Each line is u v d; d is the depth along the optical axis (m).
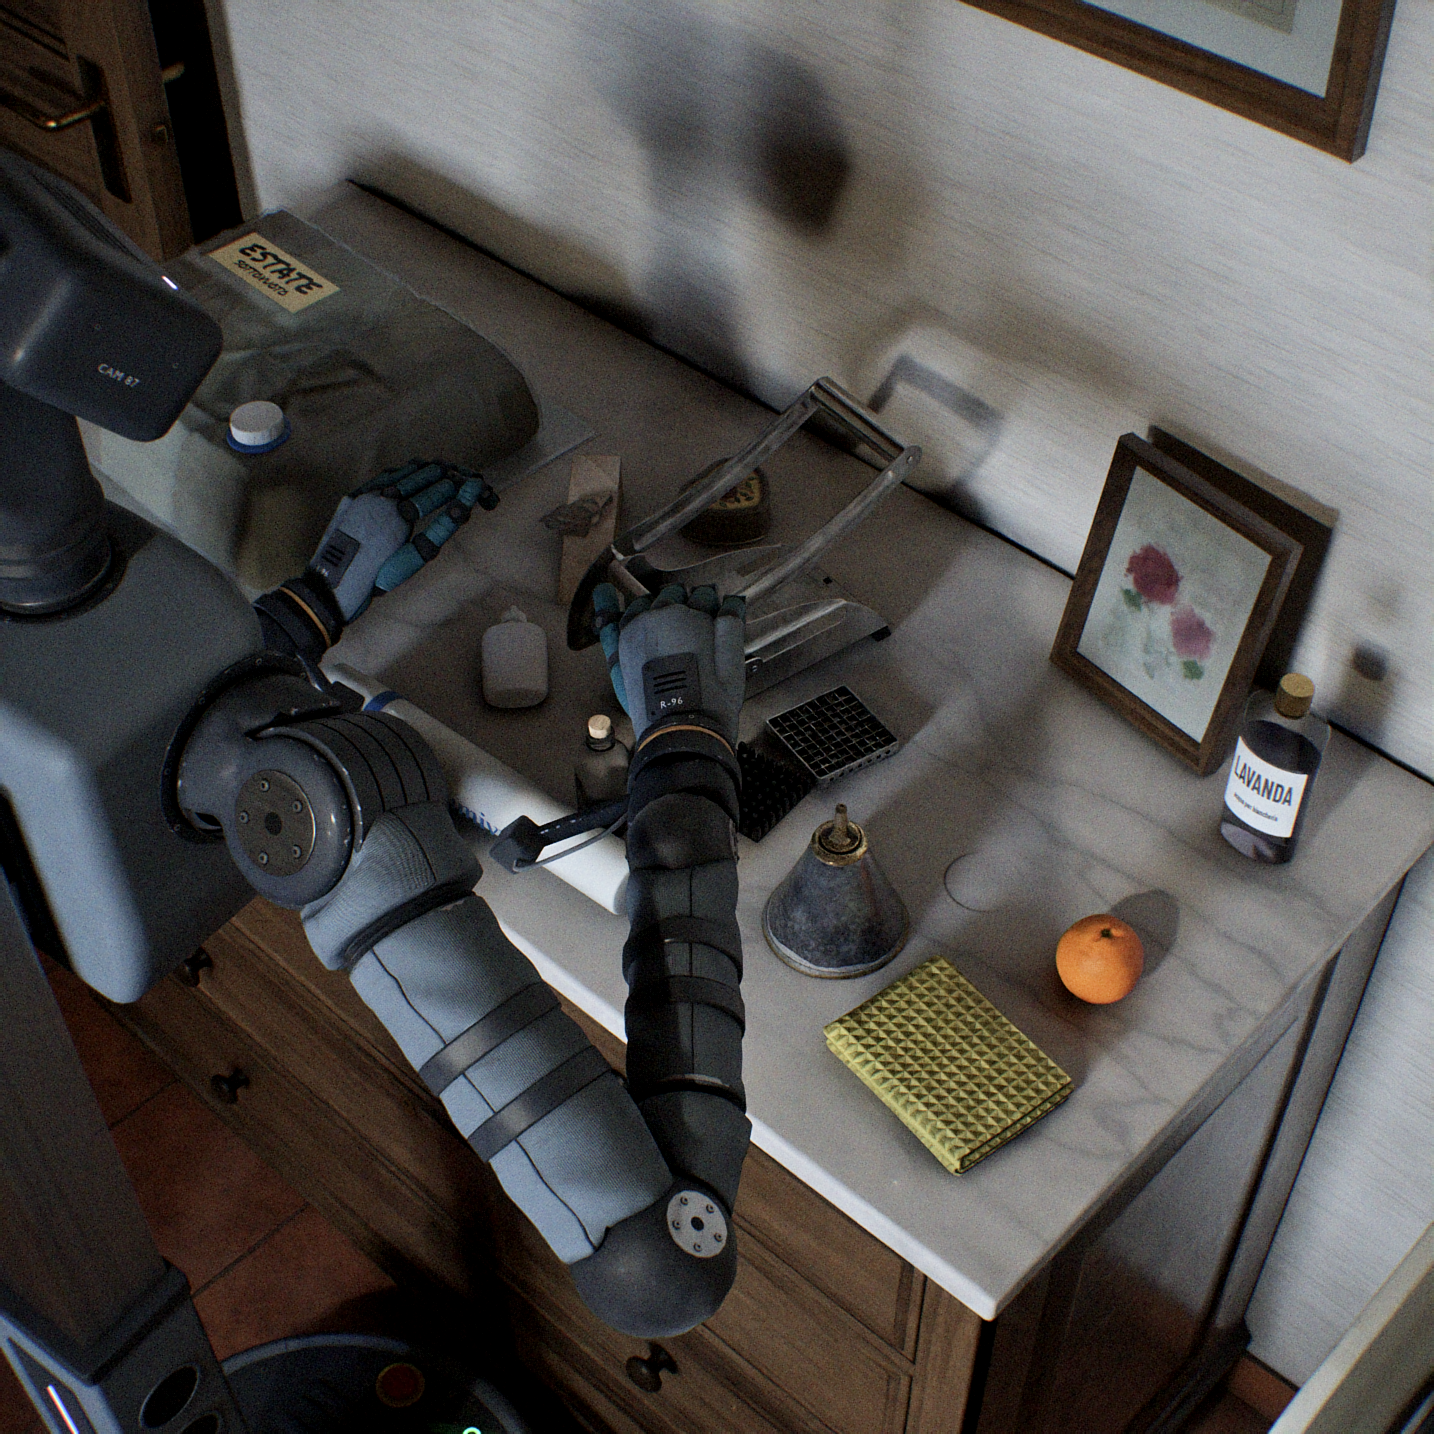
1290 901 1.448
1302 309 1.379
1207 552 1.470
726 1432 1.772
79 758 0.991
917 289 1.630
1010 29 1.419
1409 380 1.348
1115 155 1.418
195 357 0.944
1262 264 1.381
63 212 0.937
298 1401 1.973
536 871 1.474
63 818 1.016
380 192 2.091
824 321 1.729
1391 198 1.281
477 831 1.500
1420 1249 1.217
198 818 1.071
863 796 1.520
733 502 1.696
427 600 1.668
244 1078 2.209
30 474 1.006
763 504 1.694
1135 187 1.421
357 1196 2.168
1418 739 1.517
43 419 0.995
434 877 1.008
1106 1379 1.735
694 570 1.570
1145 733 1.560
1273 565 1.421
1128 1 1.330
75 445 1.015
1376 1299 1.195
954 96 1.490
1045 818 1.503
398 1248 2.161
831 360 1.750
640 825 1.170
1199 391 1.484
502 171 1.926
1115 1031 1.374
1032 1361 1.514
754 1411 1.695
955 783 1.527
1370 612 1.484
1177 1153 1.491
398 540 1.541
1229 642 1.480
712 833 1.162
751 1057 1.363
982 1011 1.357
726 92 1.656
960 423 1.681
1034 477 1.656
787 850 1.485
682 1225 0.984
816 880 1.381
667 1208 0.985
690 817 1.162
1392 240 1.298
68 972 2.610
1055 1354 1.542
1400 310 1.323
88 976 1.141
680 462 1.784
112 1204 1.273
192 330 0.936
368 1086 1.929
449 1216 1.978
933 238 1.586
